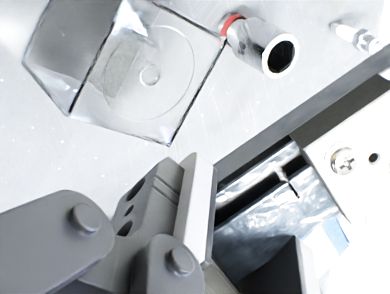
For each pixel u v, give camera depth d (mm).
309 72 516
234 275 141
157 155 464
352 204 134
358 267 969
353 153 126
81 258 79
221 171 140
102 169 441
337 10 498
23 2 347
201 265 104
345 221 958
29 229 76
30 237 75
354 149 127
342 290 1033
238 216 135
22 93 374
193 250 103
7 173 397
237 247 138
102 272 88
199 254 103
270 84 495
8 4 343
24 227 75
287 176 140
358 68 141
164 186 119
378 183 134
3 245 71
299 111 141
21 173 403
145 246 94
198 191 119
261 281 138
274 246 140
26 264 71
